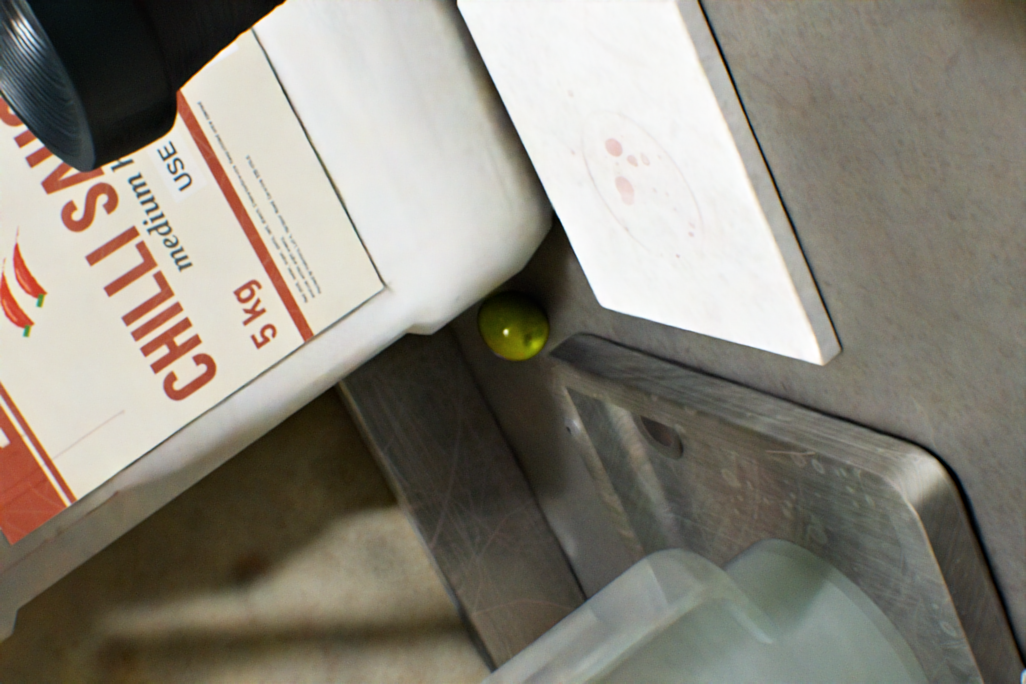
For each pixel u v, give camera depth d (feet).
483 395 2.302
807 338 1.500
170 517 2.157
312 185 1.629
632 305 1.733
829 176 1.382
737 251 1.508
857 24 1.244
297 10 1.576
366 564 2.316
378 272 1.685
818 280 1.484
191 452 1.628
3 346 1.508
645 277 1.675
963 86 1.192
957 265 1.316
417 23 1.640
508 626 2.394
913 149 1.276
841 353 1.524
